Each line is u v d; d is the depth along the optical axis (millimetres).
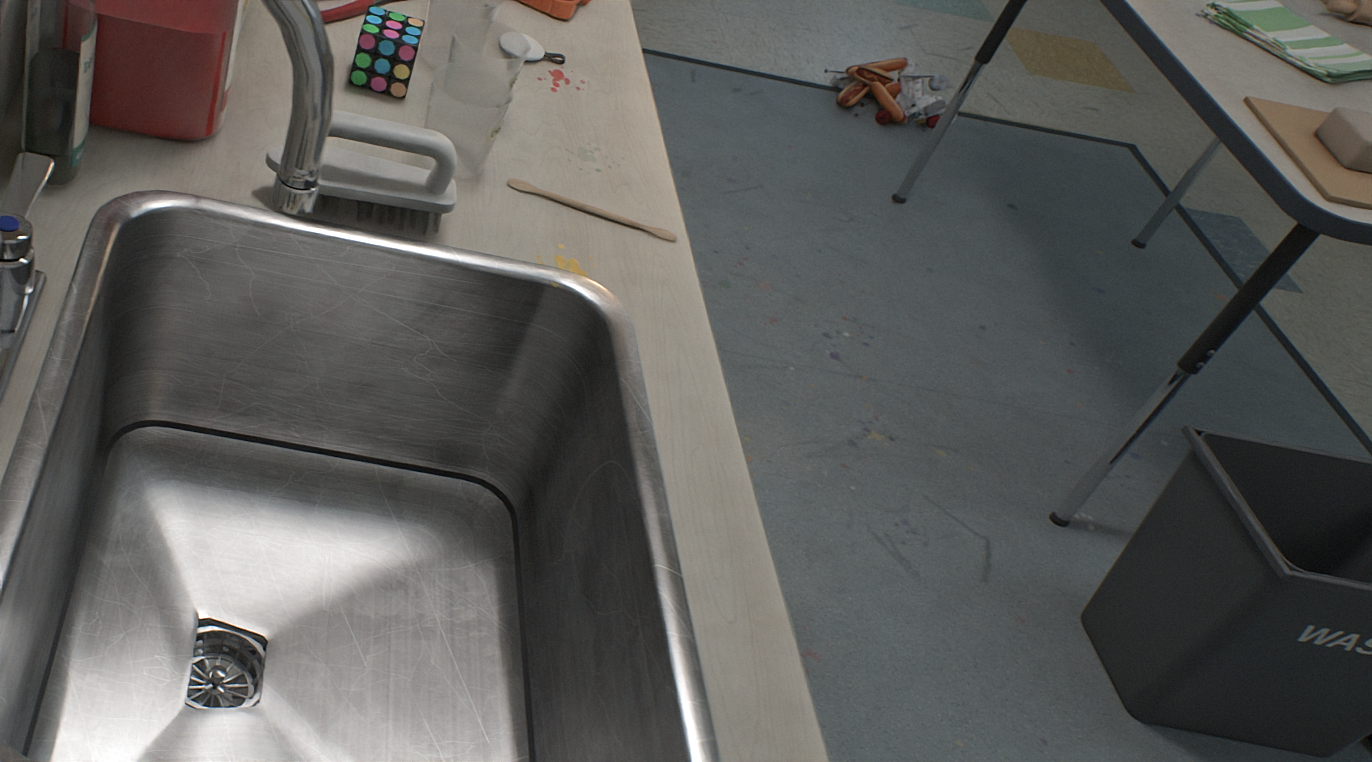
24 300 937
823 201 3111
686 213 2944
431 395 1200
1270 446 2047
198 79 1118
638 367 1055
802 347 2654
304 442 1230
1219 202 3510
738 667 851
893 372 2655
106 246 1023
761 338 2647
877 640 2104
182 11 1112
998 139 3540
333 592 1130
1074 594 2285
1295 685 2008
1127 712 2111
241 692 1076
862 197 3163
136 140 1145
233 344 1169
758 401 2492
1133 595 2119
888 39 3888
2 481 831
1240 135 2059
